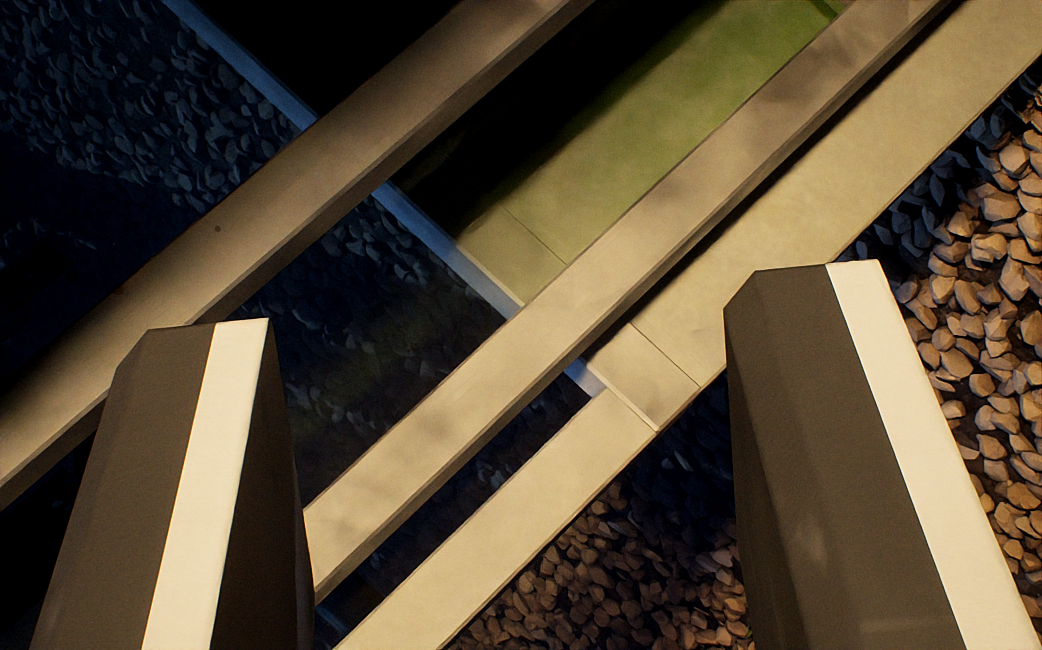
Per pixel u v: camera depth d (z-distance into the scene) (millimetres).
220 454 130
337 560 1025
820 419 127
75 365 877
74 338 882
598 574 2183
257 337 144
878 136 1241
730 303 146
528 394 1086
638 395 1150
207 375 139
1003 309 1543
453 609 1088
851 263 146
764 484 127
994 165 1460
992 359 1587
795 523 120
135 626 114
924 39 1272
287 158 929
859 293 141
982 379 1613
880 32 1192
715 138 1148
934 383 1651
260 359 141
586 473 1128
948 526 115
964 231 1519
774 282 144
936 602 109
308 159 930
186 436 132
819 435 125
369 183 948
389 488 1043
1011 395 1614
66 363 877
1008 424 1616
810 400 129
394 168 961
